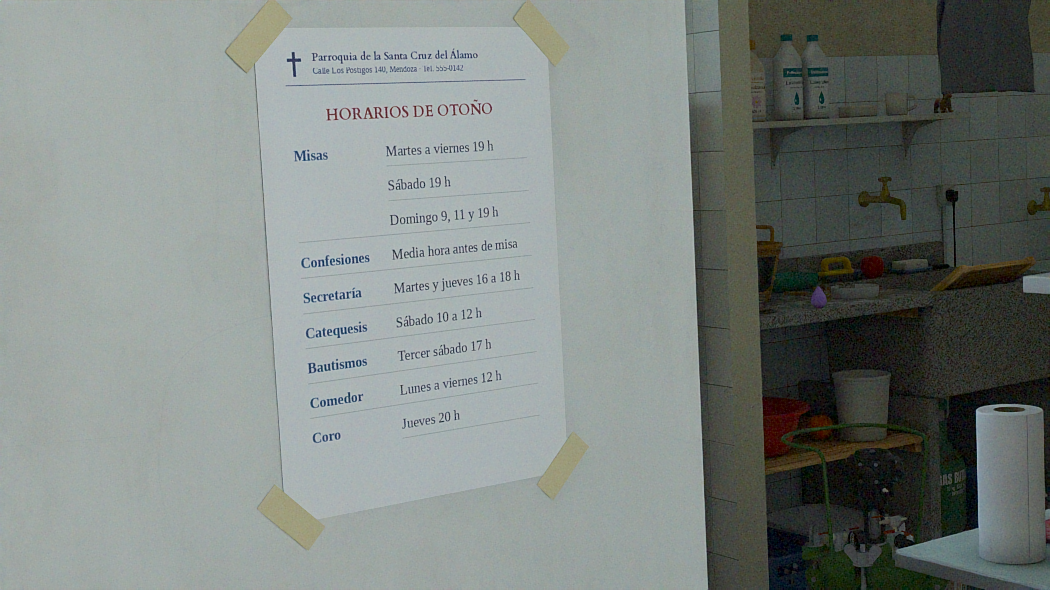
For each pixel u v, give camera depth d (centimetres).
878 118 496.7
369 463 98.4
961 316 466.0
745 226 401.5
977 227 555.6
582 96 106.1
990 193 558.5
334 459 97.0
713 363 407.3
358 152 96.8
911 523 474.3
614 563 109.9
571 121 105.7
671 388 111.9
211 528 92.9
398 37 97.9
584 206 106.7
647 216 109.8
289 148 94.2
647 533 111.4
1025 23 481.5
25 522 86.7
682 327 112.1
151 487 90.6
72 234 87.3
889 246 531.4
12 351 85.8
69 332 87.5
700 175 404.3
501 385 103.6
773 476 507.4
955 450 495.1
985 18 473.8
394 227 98.5
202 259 91.6
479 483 103.0
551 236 105.2
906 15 529.9
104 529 89.2
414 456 100.2
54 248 86.8
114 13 87.9
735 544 407.1
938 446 467.4
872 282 507.8
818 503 506.6
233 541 93.7
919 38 534.0
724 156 396.3
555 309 105.7
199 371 91.9
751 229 402.7
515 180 103.3
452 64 100.2
